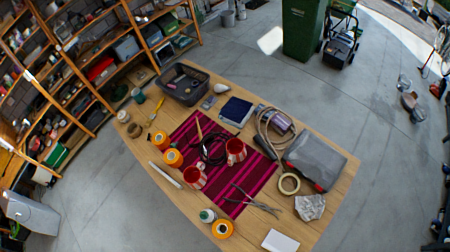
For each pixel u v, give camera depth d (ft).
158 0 7.411
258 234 2.296
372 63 6.909
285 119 2.976
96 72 5.969
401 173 4.189
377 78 6.394
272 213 2.402
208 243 4.440
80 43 5.767
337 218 4.141
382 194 4.083
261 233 2.296
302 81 6.877
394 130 5.028
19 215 3.161
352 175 2.447
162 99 3.885
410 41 7.636
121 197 5.488
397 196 3.866
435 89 5.045
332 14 7.320
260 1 11.490
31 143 4.948
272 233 2.239
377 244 3.336
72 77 5.849
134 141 3.471
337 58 6.239
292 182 2.610
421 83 5.776
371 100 5.883
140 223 4.948
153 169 3.087
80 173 6.236
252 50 8.320
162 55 8.580
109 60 6.209
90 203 5.469
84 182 5.982
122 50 6.269
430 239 2.508
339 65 6.499
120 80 8.290
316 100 6.309
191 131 3.368
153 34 6.862
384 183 4.235
